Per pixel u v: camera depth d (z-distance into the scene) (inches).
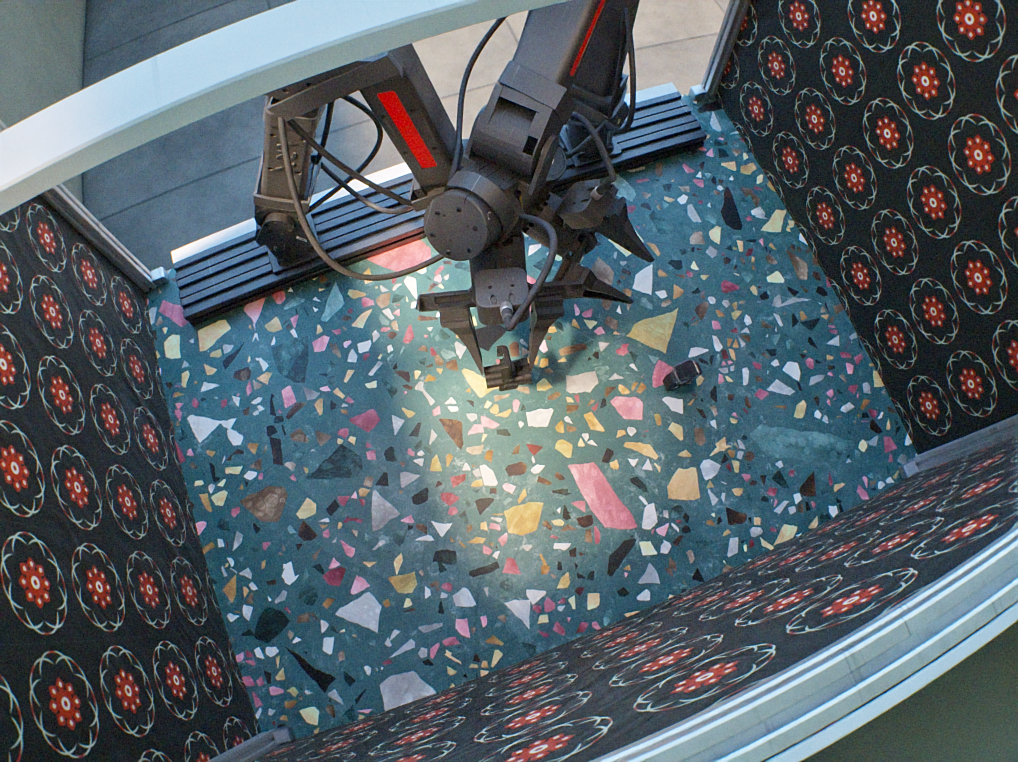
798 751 7.37
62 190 25.93
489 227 22.67
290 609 30.00
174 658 23.59
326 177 75.84
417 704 27.02
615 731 11.76
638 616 28.29
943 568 11.83
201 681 24.90
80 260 27.61
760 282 35.05
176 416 32.85
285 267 33.79
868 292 31.96
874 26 23.94
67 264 26.14
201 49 10.01
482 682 26.77
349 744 21.78
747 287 34.96
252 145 77.52
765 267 35.33
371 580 30.46
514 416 32.85
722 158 37.50
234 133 78.18
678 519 31.28
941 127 22.90
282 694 28.76
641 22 83.55
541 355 33.80
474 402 33.07
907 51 22.84
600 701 14.86
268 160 25.72
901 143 25.56
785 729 7.48
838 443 32.34
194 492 31.66
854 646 7.82
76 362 24.57
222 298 33.55
